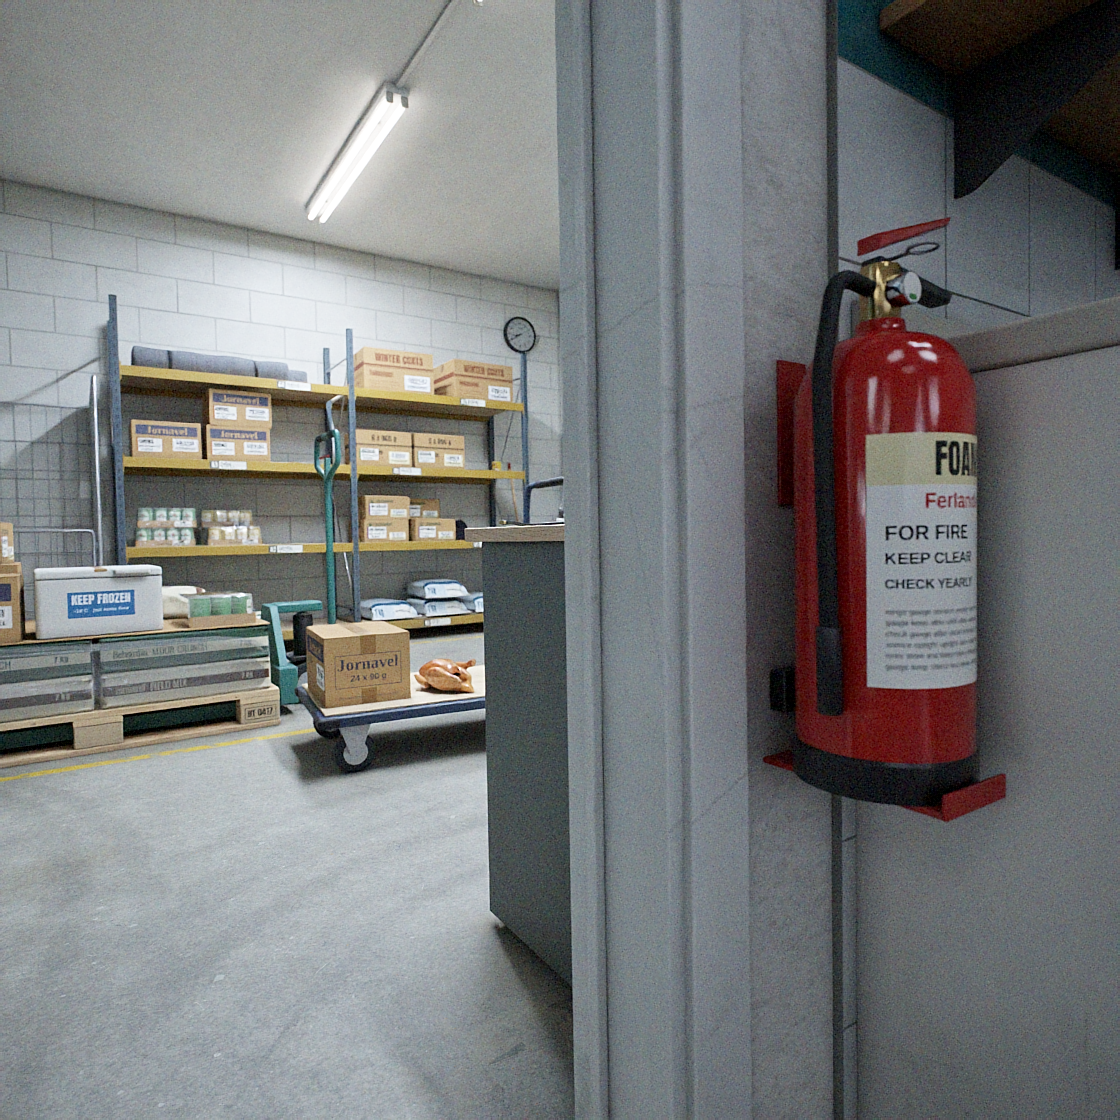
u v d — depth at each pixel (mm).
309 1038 1044
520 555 1210
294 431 5198
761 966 701
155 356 4211
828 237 737
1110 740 565
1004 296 910
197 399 4852
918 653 563
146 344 4685
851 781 582
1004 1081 641
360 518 5026
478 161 4169
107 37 3092
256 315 5046
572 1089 939
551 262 5731
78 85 3412
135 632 2585
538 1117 895
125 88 3441
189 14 2966
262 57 3238
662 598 622
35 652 2394
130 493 4650
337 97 3541
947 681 567
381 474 4912
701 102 618
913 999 711
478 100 3586
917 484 559
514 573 1230
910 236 631
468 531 1329
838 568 587
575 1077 765
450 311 5844
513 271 5911
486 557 1316
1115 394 555
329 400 5158
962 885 667
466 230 5104
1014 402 616
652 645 636
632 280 642
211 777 2209
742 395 651
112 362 4054
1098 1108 580
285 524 5174
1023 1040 626
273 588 5137
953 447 563
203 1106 922
